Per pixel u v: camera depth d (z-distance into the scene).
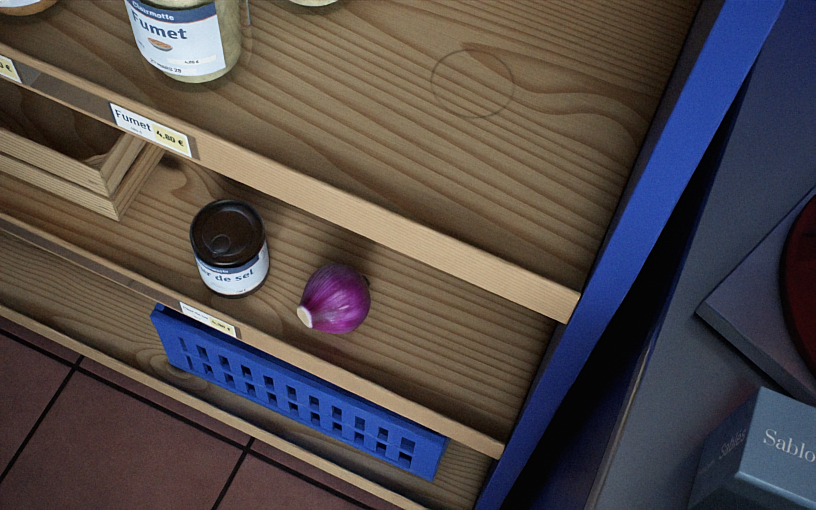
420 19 0.768
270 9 0.765
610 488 0.565
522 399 0.989
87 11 0.754
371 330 1.015
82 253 1.027
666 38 0.773
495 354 1.010
